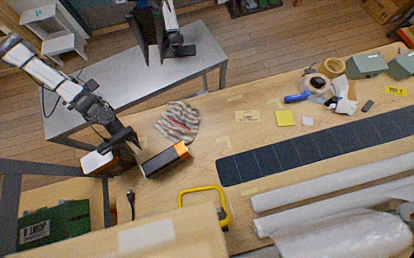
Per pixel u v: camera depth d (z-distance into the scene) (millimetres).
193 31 962
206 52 903
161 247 96
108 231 291
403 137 701
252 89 836
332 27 2027
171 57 904
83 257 281
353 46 1912
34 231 579
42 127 1864
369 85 796
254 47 2015
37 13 1757
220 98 832
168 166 654
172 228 284
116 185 727
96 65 932
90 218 672
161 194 701
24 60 457
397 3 1758
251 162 704
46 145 1785
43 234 573
